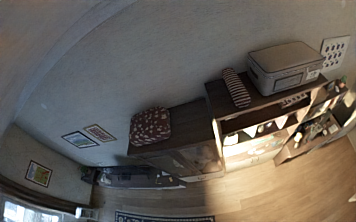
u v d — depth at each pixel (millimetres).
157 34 688
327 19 464
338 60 704
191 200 2005
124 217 2081
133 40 702
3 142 1018
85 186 2616
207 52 788
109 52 741
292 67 512
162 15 607
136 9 568
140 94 1034
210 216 1693
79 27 551
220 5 565
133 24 630
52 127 1397
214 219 1634
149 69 866
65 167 2303
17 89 479
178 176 1724
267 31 653
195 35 702
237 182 1926
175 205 2027
